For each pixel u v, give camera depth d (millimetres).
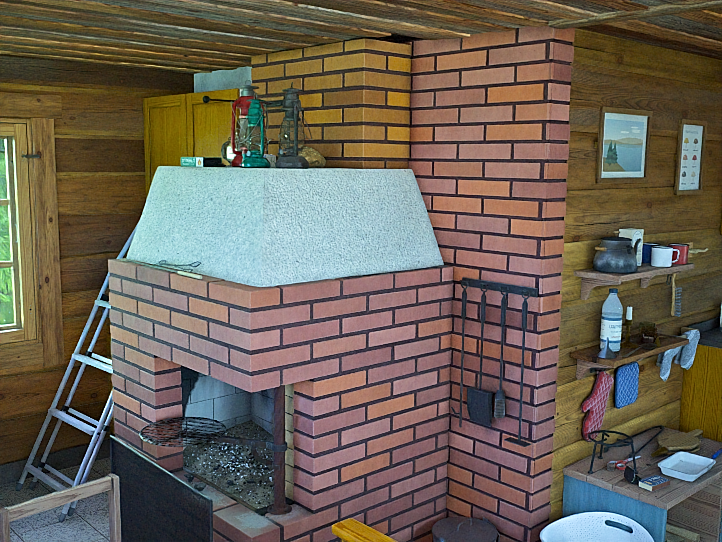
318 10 2652
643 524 3026
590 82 3082
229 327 2764
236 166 3307
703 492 3374
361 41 3234
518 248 3084
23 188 4152
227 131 3920
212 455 3410
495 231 3160
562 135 2995
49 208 4238
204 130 4078
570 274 3148
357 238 3108
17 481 4305
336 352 2941
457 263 3325
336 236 3040
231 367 2778
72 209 4343
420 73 3393
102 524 3812
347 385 2997
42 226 4224
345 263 3018
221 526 2919
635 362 3532
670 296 3754
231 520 2901
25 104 4088
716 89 3839
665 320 3760
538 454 3140
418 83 3396
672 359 3844
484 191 3182
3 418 4228
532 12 2681
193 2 2560
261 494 3109
